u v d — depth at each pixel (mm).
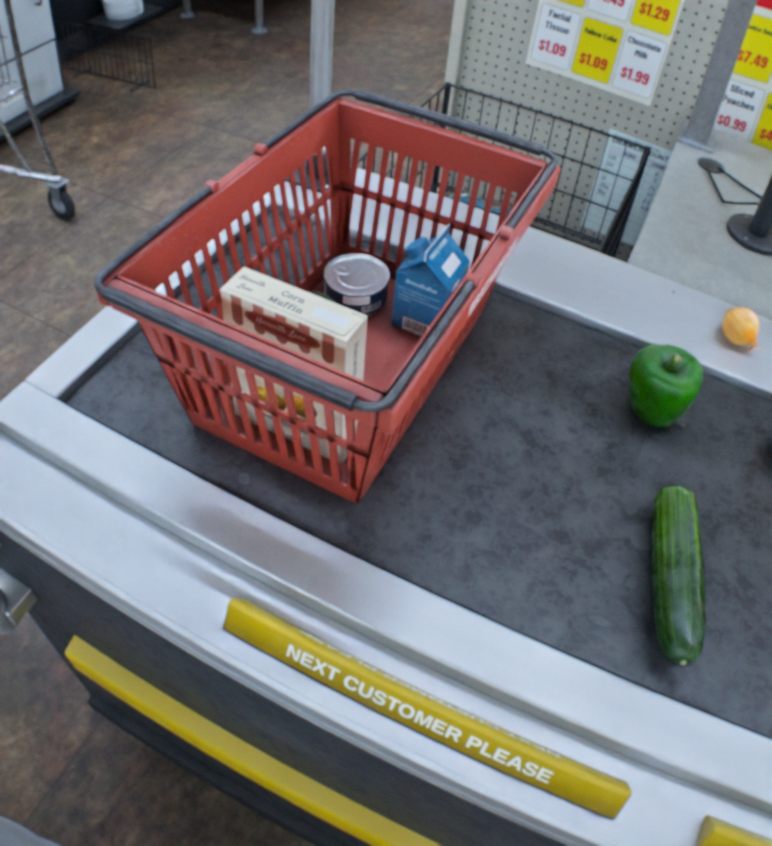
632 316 1001
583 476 822
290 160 852
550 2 1494
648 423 869
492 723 628
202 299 778
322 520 756
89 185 2620
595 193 1754
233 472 786
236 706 732
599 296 1024
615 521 783
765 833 567
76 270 2284
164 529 743
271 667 654
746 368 951
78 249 2357
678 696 648
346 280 956
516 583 723
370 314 964
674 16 1393
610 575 736
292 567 702
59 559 681
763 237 1183
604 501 800
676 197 1258
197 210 728
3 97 2066
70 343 878
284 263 908
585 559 748
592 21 1481
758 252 1163
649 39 1450
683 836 567
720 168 1337
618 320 992
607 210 1768
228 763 860
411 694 619
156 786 1284
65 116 2978
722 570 748
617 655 675
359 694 634
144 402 840
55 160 2729
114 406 832
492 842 671
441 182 910
